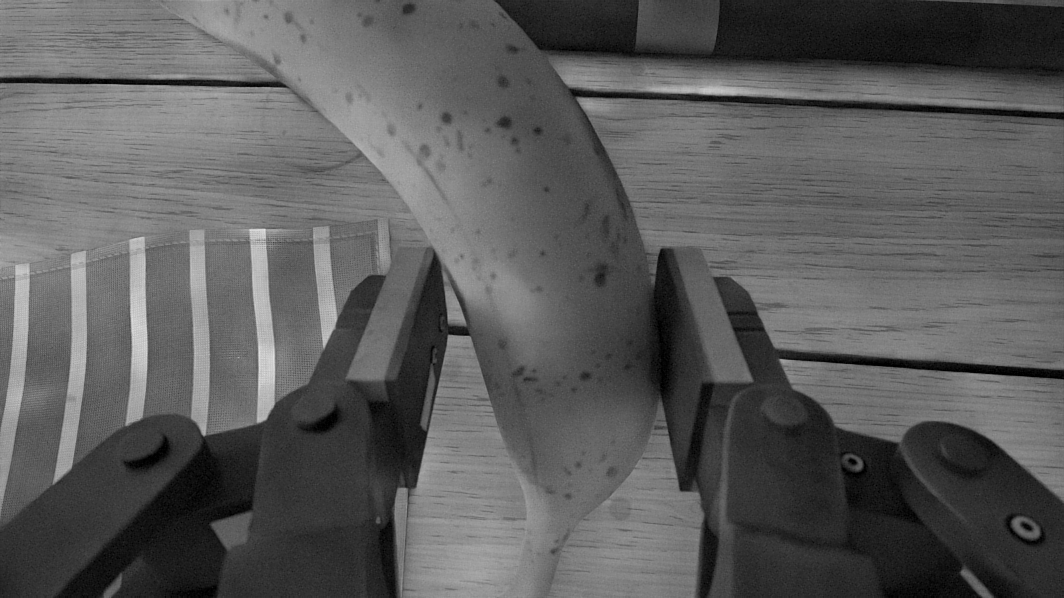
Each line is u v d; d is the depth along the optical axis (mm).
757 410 74
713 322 90
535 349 93
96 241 330
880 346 282
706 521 83
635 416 98
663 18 305
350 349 92
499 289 93
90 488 65
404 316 92
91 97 356
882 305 287
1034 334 278
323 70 95
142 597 75
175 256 321
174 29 364
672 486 273
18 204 340
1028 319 280
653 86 327
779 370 87
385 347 86
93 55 364
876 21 294
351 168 329
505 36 95
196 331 309
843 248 296
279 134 338
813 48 305
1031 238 289
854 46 301
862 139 310
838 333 285
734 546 54
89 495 64
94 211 335
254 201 328
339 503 64
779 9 299
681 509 271
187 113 347
